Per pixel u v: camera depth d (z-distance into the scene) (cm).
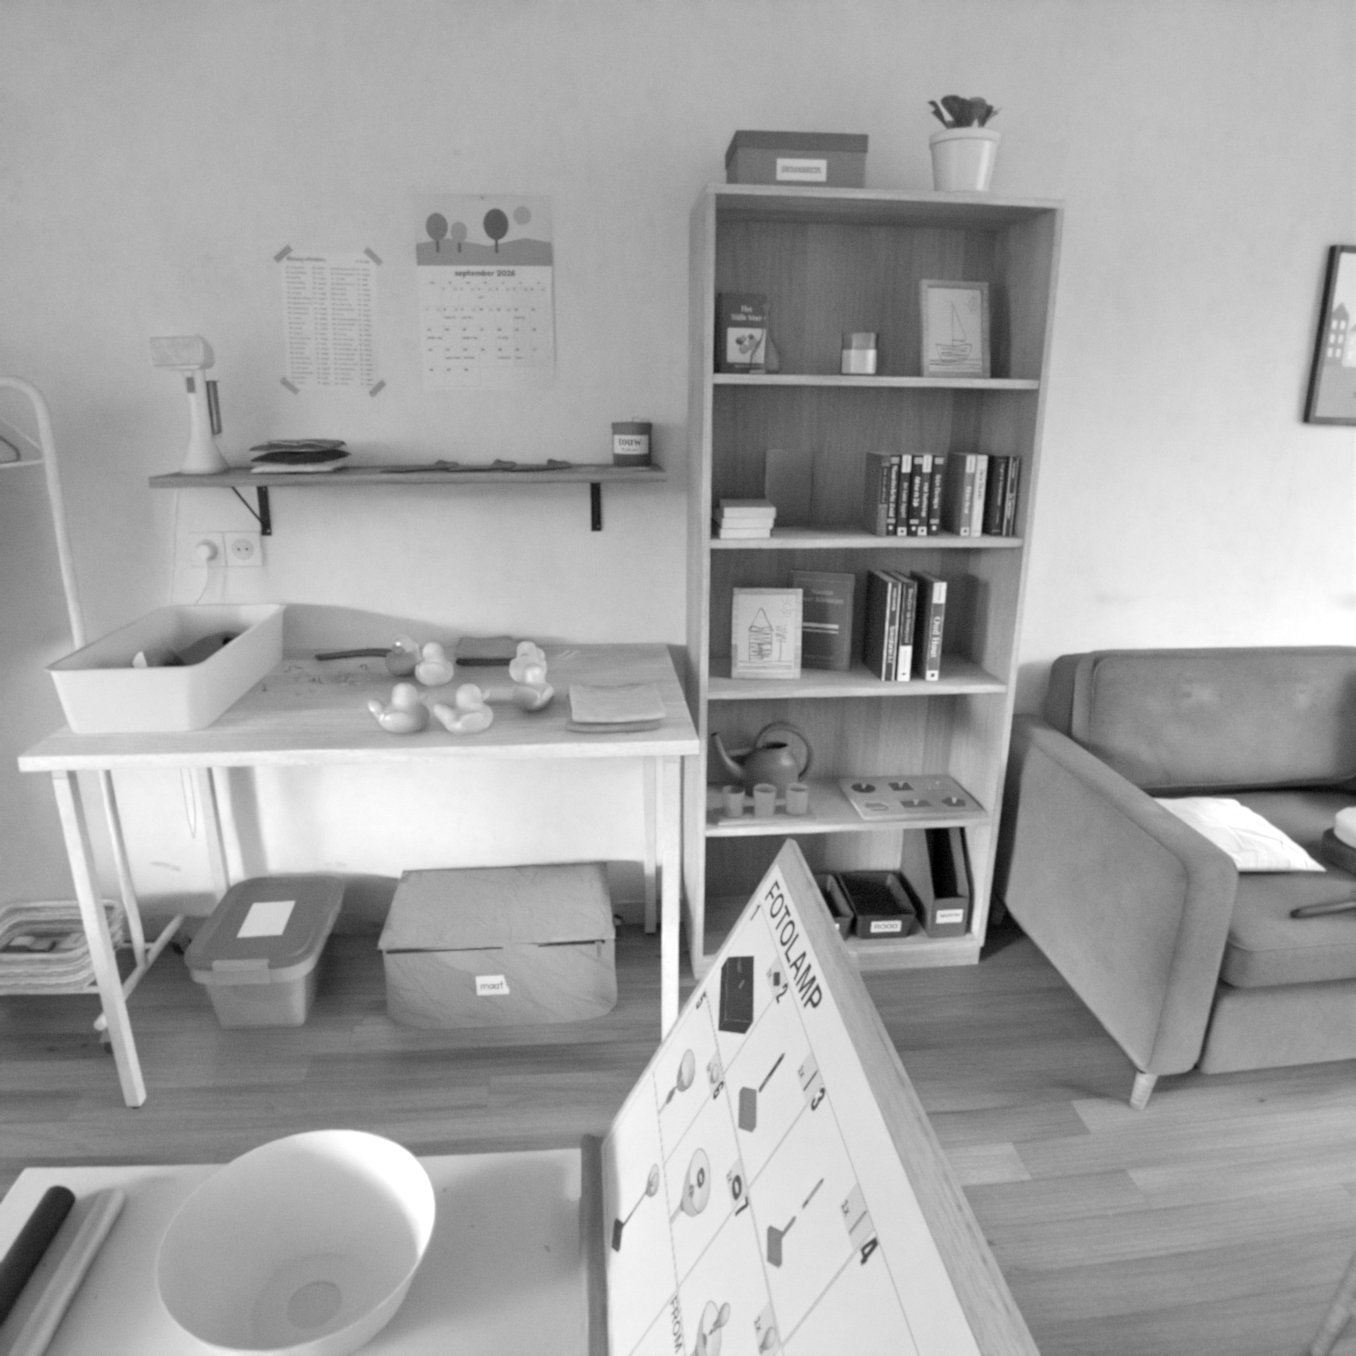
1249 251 219.2
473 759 164.7
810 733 244.0
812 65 199.2
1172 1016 171.6
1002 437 213.4
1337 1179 166.8
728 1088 62.2
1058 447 229.1
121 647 190.0
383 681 200.7
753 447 221.3
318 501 216.5
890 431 223.1
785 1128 53.6
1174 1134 179.6
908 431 223.5
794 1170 50.8
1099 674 222.1
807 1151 50.5
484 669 209.9
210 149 192.9
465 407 213.6
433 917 217.9
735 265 209.0
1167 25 202.6
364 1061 200.6
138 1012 214.5
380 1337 63.3
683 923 256.1
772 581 231.2
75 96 187.1
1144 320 221.9
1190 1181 168.0
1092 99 206.1
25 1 180.8
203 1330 59.9
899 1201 42.0
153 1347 61.7
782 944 64.7
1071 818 202.9
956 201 182.3
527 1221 73.3
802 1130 51.9
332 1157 71.9
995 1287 34.9
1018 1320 33.6
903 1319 38.3
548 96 196.3
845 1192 45.9
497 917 218.6
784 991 61.4
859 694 211.6
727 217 202.2
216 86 189.4
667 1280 57.7
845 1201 45.6
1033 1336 139.4
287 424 210.9
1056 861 209.1
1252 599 246.1
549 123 197.9
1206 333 224.1
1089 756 211.9
